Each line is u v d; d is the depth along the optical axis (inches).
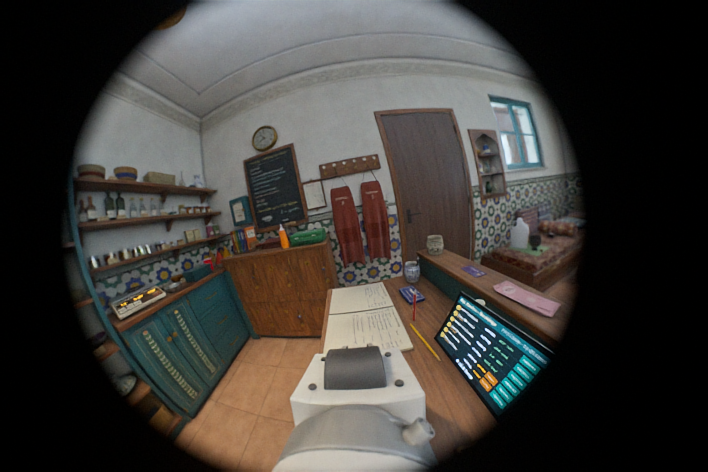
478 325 7.98
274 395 26.46
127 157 23.52
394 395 2.04
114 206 19.64
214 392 25.19
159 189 32.85
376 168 49.44
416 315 17.27
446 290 18.63
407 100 44.09
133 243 25.59
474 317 8.66
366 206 50.72
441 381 7.82
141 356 13.72
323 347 16.02
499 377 4.38
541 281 23.96
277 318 46.29
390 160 48.72
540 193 39.16
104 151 16.58
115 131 18.39
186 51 21.50
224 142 54.47
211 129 54.08
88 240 13.80
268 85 48.48
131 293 19.05
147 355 14.99
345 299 25.45
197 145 53.27
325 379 2.78
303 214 55.12
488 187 46.54
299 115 49.83
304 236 42.65
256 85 47.67
